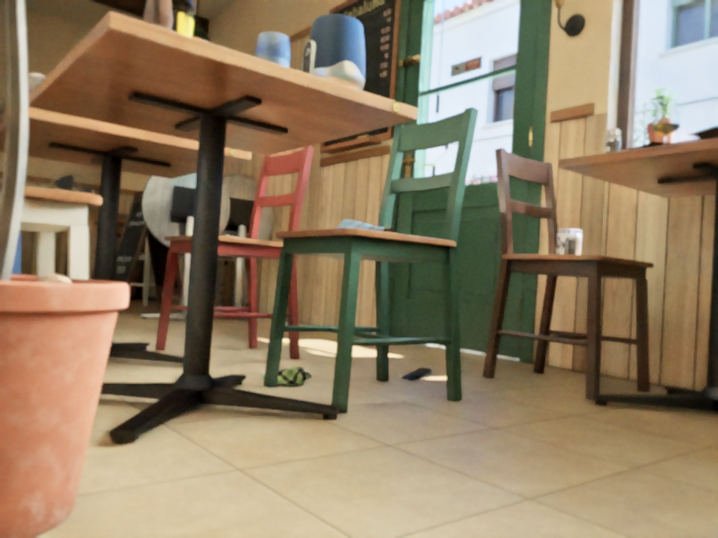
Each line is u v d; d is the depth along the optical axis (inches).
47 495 28.24
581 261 77.52
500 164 88.10
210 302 56.89
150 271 261.68
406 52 140.11
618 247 97.20
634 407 71.42
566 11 107.62
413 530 31.71
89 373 29.49
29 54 232.15
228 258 184.66
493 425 57.32
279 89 49.30
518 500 37.24
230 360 88.95
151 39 40.45
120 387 57.17
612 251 97.94
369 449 46.47
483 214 119.98
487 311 117.06
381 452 45.86
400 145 79.00
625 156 66.76
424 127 76.27
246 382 71.78
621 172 73.57
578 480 42.01
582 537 32.18
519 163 92.15
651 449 51.96
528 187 111.54
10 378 25.99
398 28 142.27
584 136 103.29
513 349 111.71
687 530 34.10
